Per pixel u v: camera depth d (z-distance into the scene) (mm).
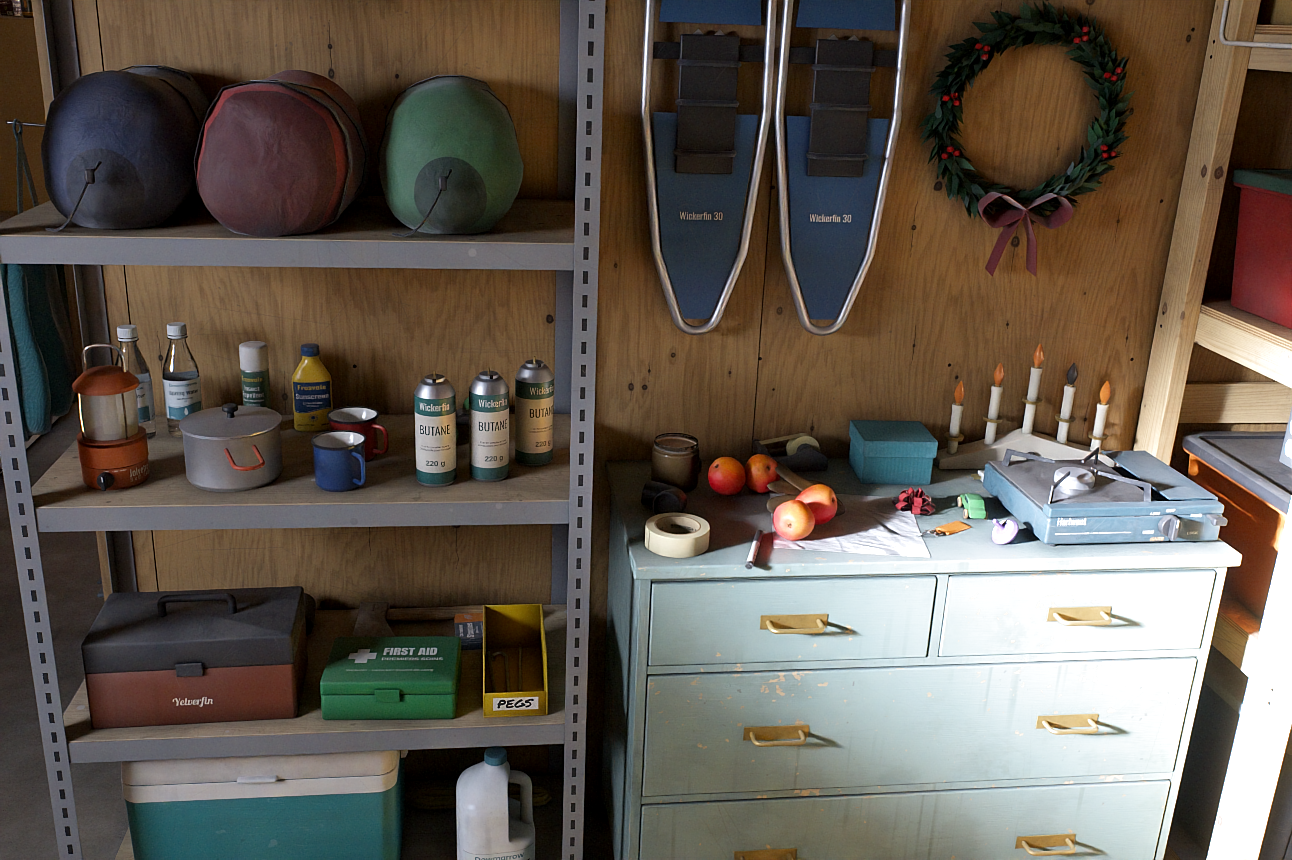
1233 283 2395
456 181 1815
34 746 2880
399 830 2356
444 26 2144
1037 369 2446
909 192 2352
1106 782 2288
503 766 2267
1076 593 2129
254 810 2182
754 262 2360
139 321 2248
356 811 2211
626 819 2223
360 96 2165
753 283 2374
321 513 1934
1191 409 2568
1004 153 2351
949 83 2258
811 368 2449
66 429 4966
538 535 2496
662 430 2453
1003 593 2110
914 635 2115
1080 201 2403
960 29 2260
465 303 2315
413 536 2461
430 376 1985
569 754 2141
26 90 4911
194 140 1874
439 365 2349
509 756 2664
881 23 2209
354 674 2104
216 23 2095
